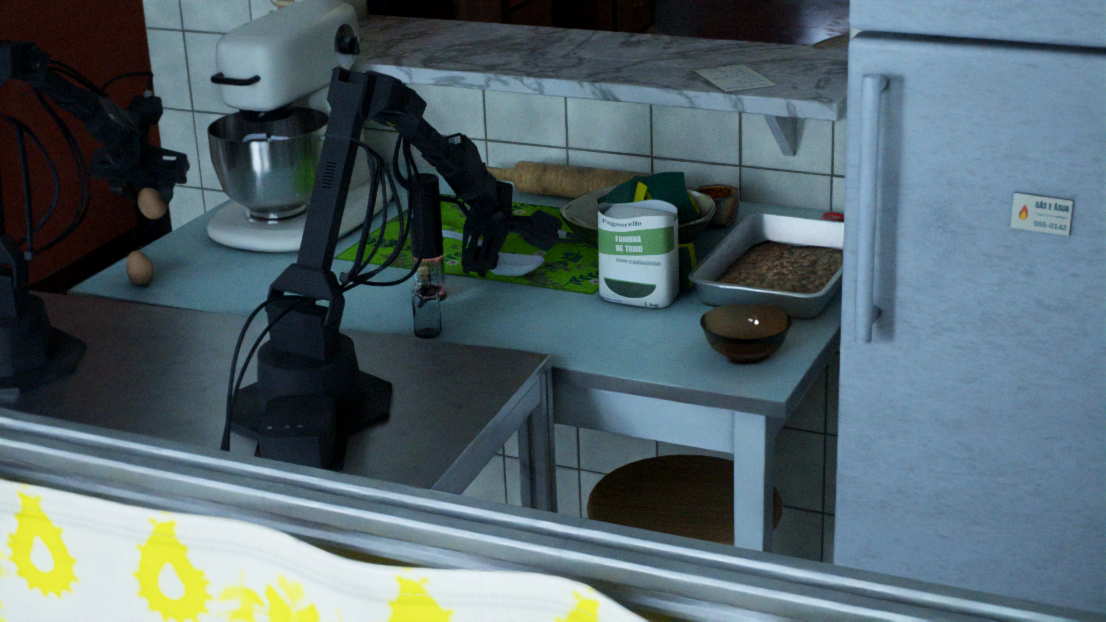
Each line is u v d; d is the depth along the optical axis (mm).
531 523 488
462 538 484
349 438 2150
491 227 2566
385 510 497
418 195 2441
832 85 2785
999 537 2238
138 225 4890
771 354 2383
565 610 462
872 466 2277
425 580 467
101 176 2694
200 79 3373
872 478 2284
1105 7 1932
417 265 2334
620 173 2951
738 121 2933
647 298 2537
